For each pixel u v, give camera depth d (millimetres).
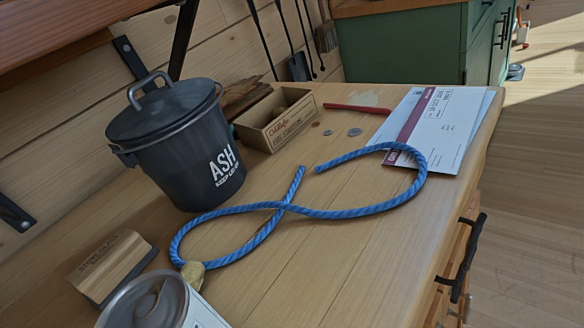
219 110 424
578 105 1593
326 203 391
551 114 1603
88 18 216
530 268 1059
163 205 501
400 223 334
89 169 603
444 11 893
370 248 321
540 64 1984
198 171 409
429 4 896
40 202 551
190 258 390
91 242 482
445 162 376
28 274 468
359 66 1192
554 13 2479
